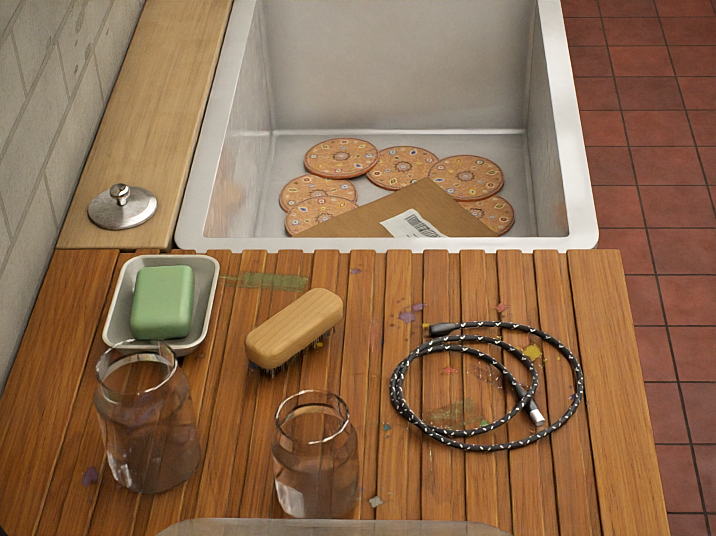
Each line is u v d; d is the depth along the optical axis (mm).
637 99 3033
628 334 1086
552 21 1533
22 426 1029
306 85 1700
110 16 1426
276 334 1051
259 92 1627
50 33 1201
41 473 989
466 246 1204
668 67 3142
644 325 2417
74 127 1284
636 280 2520
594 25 3318
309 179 1651
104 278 1171
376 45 1657
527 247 1199
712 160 2828
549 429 998
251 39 1564
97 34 1371
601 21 3333
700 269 2539
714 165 2813
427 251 1184
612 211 2697
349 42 1656
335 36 1652
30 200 1143
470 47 1652
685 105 3006
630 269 2547
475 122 1723
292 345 1048
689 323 2417
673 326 2412
